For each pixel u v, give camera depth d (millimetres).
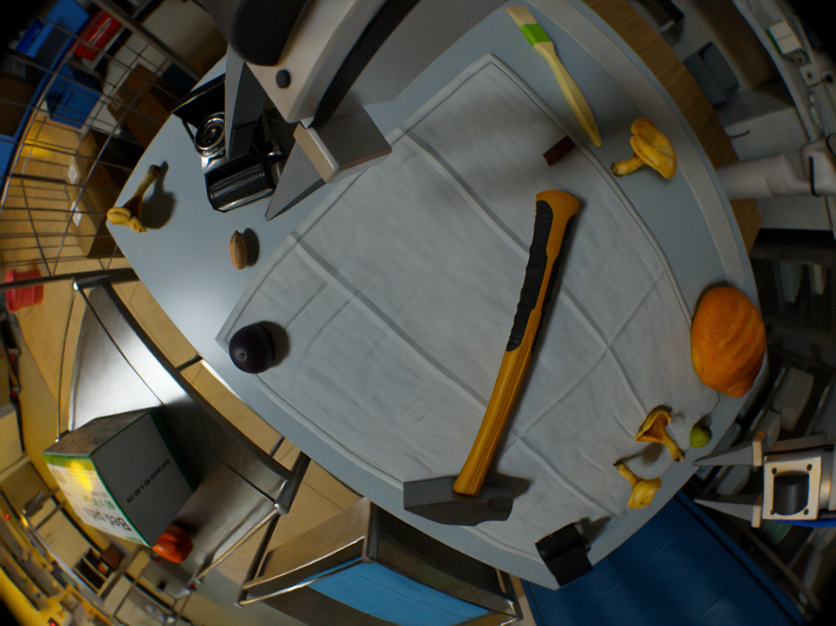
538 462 344
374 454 329
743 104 523
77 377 292
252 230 271
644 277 299
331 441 323
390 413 318
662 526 882
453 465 337
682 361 328
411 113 253
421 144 261
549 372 317
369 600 408
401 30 52
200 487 339
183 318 285
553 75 244
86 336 280
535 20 214
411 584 392
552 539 372
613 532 404
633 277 298
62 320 1060
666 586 638
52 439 1261
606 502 377
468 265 288
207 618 1860
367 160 97
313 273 283
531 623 1302
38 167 760
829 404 415
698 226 287
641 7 647
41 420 1215
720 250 295
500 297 297
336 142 88
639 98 246
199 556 382
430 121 255
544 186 274
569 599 944
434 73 243
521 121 257
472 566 499
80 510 184
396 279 288
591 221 283
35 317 1025
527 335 273
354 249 280
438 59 239
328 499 1353
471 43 233
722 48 454
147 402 306
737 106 566
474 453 303
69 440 210
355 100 82
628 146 264
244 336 265
